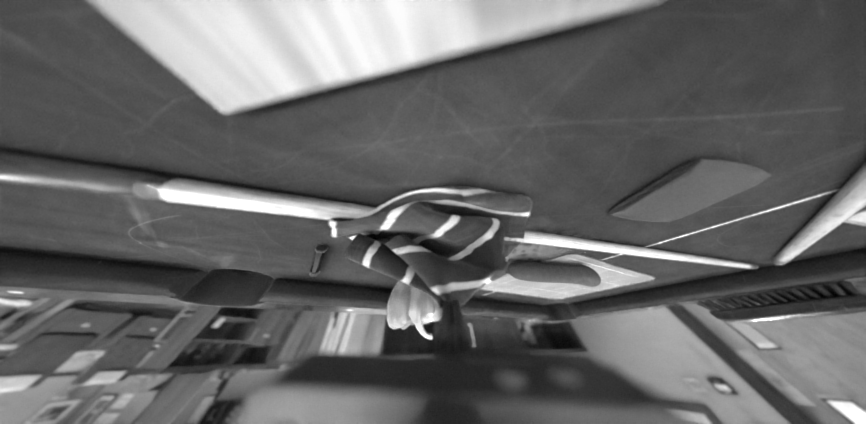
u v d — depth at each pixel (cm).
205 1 6.1
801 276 29.5
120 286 20.9
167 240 19.7
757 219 20.2
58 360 248.2
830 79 9.5
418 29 6.8
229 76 7.7
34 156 11.1
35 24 7.1
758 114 10.9
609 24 7.6
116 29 7.3
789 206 18.5
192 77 7.7
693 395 139.8
